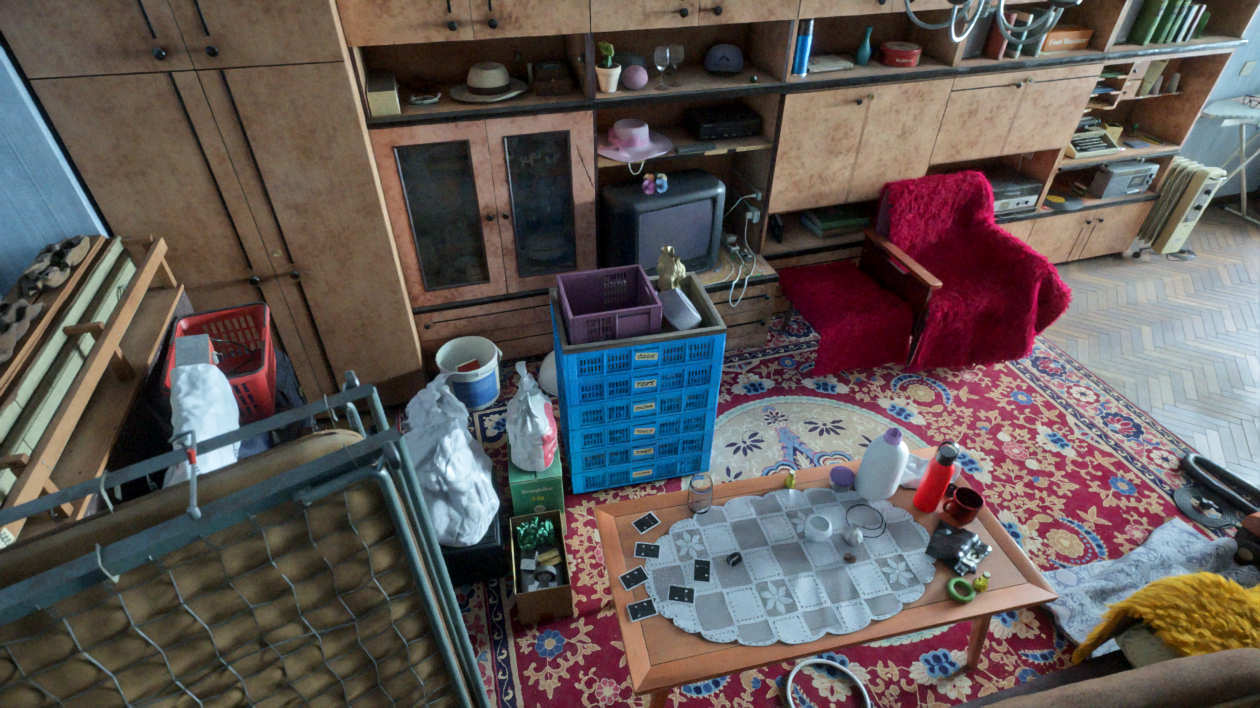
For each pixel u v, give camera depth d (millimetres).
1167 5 3383
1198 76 3760
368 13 2305
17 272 2286
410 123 2548
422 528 1216
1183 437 3064
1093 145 3824
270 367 2335
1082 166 3754
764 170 3229
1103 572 2439
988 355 3369
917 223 3359
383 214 2570
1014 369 3433
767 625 1783
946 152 3409
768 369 3419
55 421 1605
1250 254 4400
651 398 2515
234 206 2384
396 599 1281
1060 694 1229
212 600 1051
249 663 1141
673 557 1947
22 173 2117
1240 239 4561
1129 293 4021
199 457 1795
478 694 1510
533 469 2376
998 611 1833
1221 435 3077
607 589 2417
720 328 2368
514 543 2506
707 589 1867
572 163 2852
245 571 1071
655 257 3140
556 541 2464
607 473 2714
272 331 2720
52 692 966
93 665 983
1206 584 1730
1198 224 4734
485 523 2287
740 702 2108
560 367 2570
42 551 1000
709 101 3291
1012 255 3245
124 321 1976
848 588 1873
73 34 1970
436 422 2069
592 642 2259
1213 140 4555
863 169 3321
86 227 2262
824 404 3211
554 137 2958
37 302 1914
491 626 2303
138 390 1996
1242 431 3099
